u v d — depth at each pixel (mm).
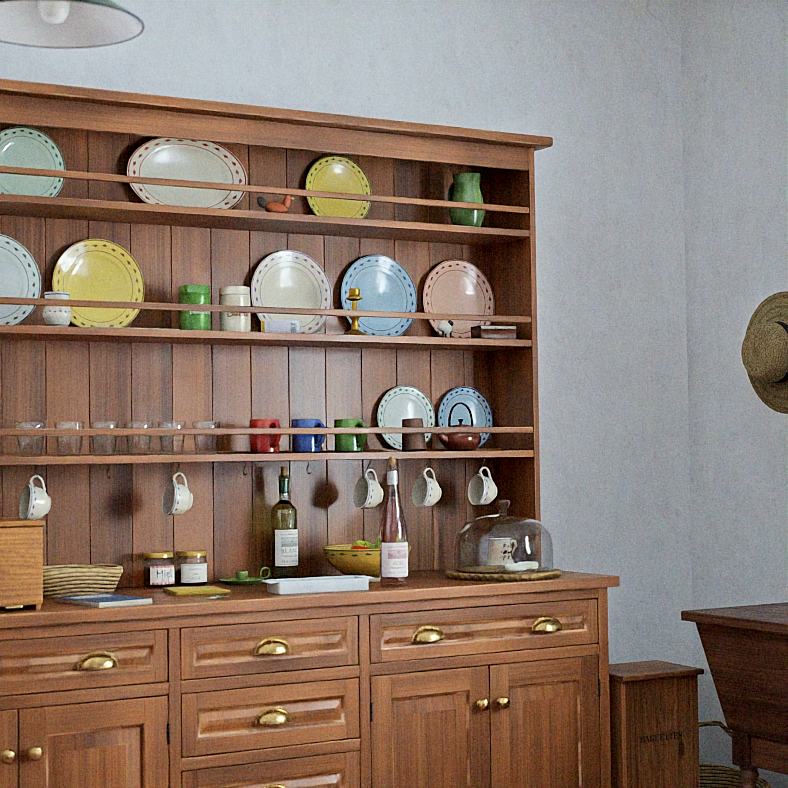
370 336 4420
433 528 4758
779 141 4915
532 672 4305
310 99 4623
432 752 4139
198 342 4333
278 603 3906
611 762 4482
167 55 4405
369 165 4699
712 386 5180
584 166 5110
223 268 4450
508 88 4974
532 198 4710
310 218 4342
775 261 4927
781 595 4893
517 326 4759
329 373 4604
